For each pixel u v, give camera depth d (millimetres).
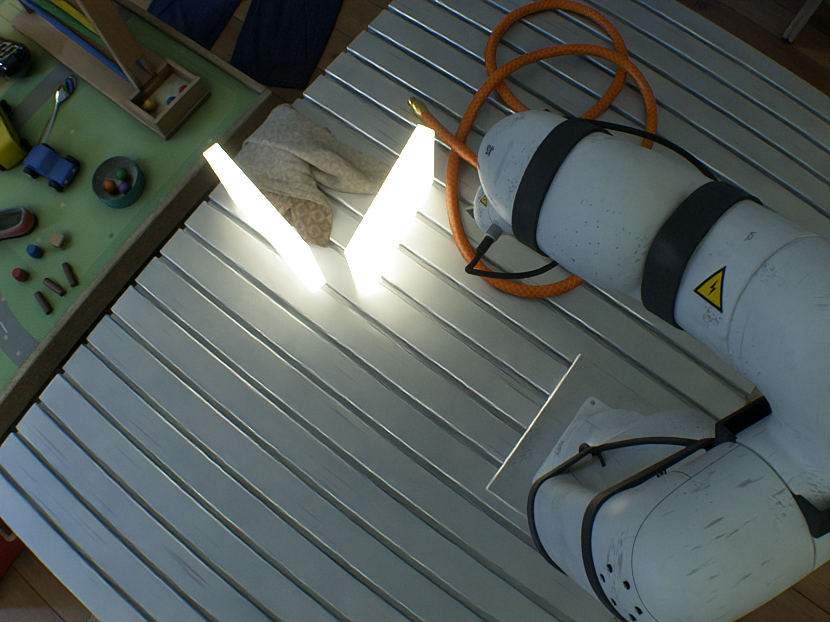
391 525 738
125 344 806
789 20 1911
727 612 270
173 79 1223
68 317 1086
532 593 724
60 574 720
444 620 706
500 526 736
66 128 1218
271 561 738
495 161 416
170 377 793
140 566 724
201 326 812
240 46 1884
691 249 308
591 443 674
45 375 1115
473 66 923
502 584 717
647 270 329
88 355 802
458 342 802
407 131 891
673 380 784
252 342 805
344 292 823
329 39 1890
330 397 784
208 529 738
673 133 887
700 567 269
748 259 285
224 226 853
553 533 403
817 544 272
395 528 737
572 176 342
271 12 1912
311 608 711
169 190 1171
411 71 921
